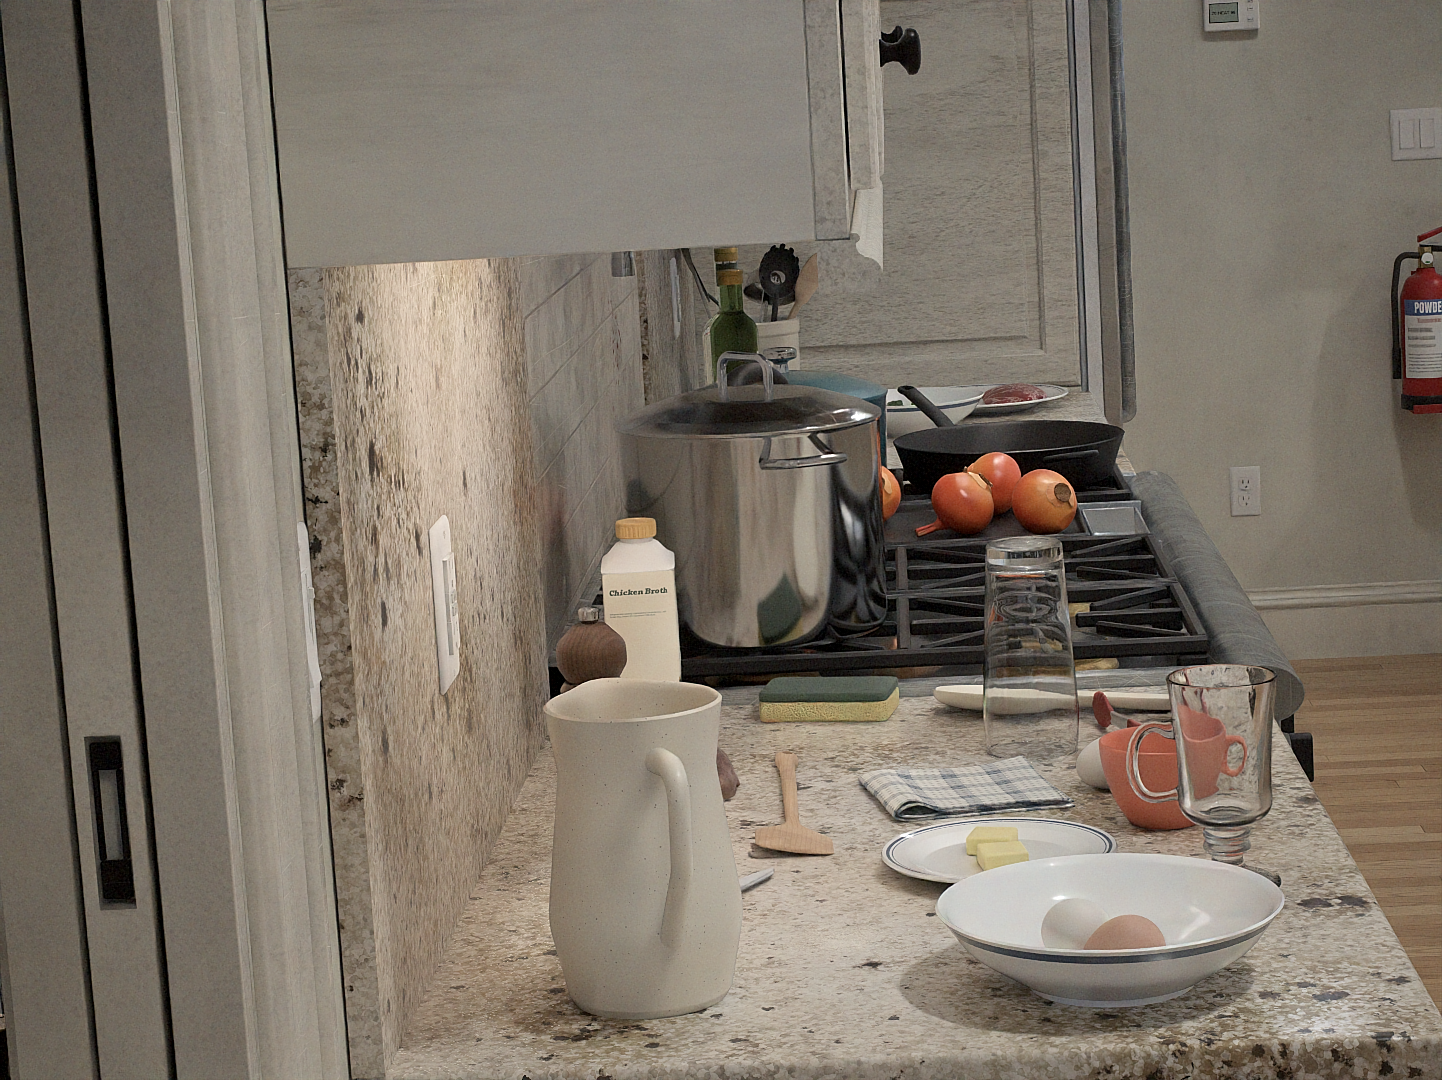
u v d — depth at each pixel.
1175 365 7.138
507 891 2.222
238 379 1.554
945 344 4.964
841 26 1.754
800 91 1.730
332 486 1.779
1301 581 7.205
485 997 1.978
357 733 1.802
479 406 2.386
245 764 1.573
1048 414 4.685
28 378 1.525
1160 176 7.069
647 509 2.861
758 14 1.724
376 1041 1.832
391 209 1.751
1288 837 2.245
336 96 1.742
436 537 2.105
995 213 4.918
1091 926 1.917
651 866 1.892
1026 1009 1.892
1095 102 4.902
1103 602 2.991
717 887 1.915
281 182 1.752
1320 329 7.109
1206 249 7.091
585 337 3.317
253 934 1.587
